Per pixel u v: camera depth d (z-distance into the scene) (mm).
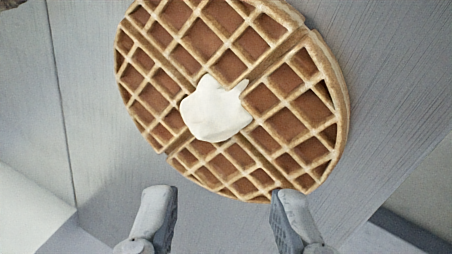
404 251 1382
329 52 211
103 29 296
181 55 257
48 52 350
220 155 298
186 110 262
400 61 201
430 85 200
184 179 364
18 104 439
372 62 208
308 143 248
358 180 262
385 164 243
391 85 211
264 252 372
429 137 218
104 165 425
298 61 215
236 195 310
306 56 212
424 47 191
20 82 407
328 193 283
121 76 293
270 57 225
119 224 500
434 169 1289
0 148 545
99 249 707
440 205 1363
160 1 238
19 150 516
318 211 300
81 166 454
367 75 214
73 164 461
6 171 566
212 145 296
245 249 385
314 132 233
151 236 122
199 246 429
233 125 251
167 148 330
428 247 1410
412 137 223
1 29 365
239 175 293
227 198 349
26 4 324
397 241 1405
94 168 441
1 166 570
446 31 182
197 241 424
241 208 347
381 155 241
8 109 459
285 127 250
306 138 239
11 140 509
